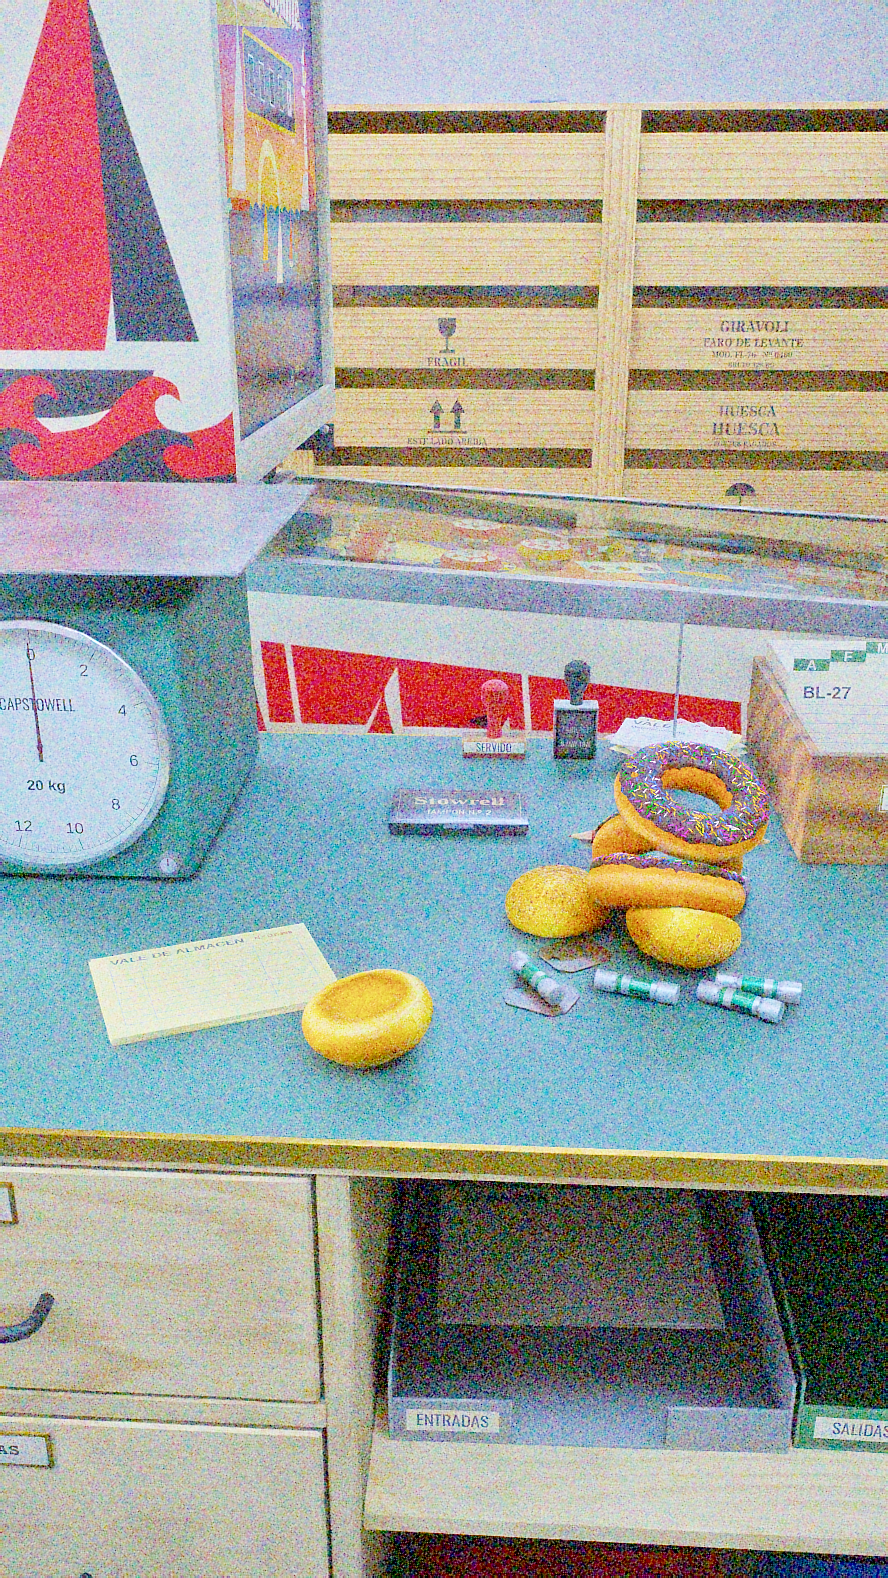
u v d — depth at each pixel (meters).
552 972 0.873
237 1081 0.759
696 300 3.558
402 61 3.442
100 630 0.923
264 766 1.219
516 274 2.841
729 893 0.849
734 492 2.984
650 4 3.363
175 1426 0.791
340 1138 0.711
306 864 1.026
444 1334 0.954
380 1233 0.906
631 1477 0.847
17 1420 0.796
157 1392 0.780
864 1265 1.020
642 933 0.854
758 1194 1.023
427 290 3.645
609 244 2.790
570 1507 0.827
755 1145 0.705
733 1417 0.853
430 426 2.969
